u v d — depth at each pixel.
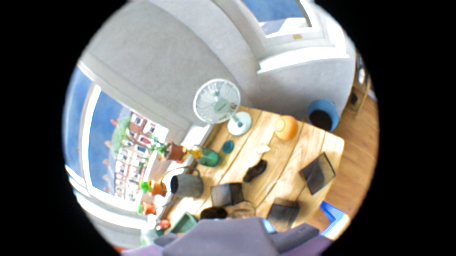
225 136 0.461
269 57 0.424
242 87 0.557
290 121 0.233
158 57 0.249
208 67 0.392
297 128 0.230
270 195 0.240
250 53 0.356
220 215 0.251
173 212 0.438
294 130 0.228
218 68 0.424
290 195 0.201
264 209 0.226
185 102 0.390
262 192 0.260
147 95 0.371
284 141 0.289
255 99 0.630
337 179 0.382
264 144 0.320
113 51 0.107
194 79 0.377
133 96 0.324
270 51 0.403
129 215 0.378
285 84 0.467
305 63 0.281
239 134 0.407
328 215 0.215
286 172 0.244
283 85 0.477
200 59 0.354
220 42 0.324
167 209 0.448
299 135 0.269
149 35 0.177
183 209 0.408
